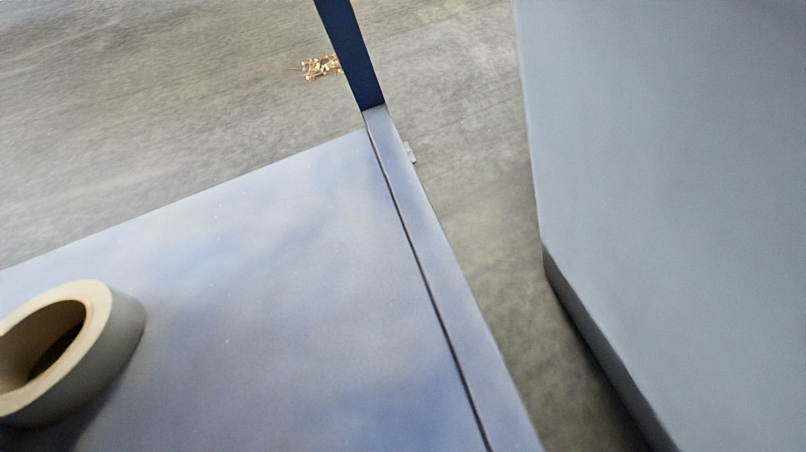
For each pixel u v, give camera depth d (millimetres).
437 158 759
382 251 441
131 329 379
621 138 206
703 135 149
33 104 941
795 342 151
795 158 117
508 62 976
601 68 195
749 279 160
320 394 345
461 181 716
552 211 391
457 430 323
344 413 335
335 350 370
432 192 701
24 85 999
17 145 841
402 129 821
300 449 320
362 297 405
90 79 1006
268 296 410
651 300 260
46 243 664
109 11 1283
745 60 118
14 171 787
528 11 245
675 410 309
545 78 265
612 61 184
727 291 177
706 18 125
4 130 878
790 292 142
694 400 266
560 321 535
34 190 749
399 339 374
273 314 397
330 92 922
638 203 219
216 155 791
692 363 243
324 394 345
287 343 376
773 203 132
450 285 410
